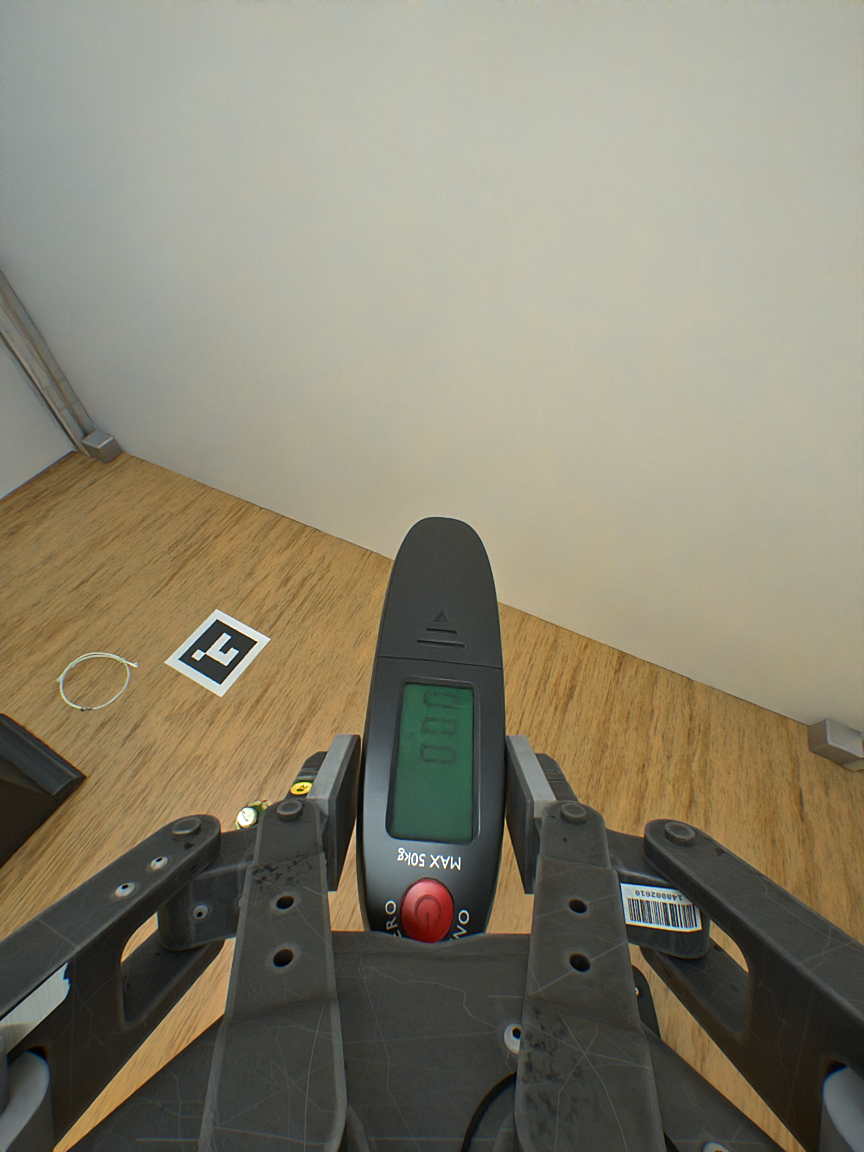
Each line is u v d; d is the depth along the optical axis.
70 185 0.363
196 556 0.540
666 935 0.085
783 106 0.194
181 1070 0.051
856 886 0.386
